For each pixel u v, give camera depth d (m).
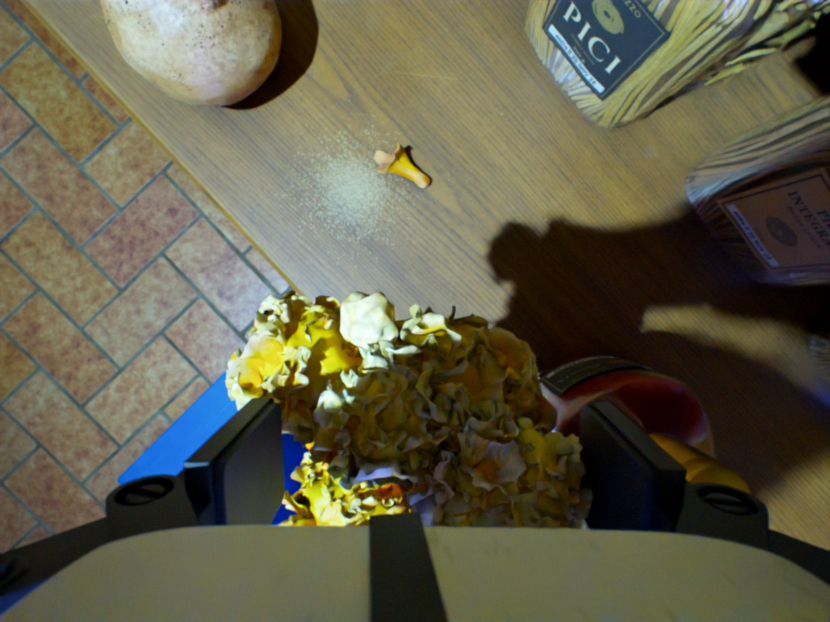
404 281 0.374
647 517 0.091
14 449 1.281
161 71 0.298
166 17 0.278
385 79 0.363
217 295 1.264
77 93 1.224
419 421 0.112
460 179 0.369
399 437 0.109
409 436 0.112
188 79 0.302
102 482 1.291
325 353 0.132
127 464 1.289
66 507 1.294
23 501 1.291
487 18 0.362
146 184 1.244
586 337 0.379
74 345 1.266
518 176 0.370
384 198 0.369
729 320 0.380
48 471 1.287
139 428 1.286
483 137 0.367
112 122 1.231
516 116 0.367
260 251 0.373
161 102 0.361
